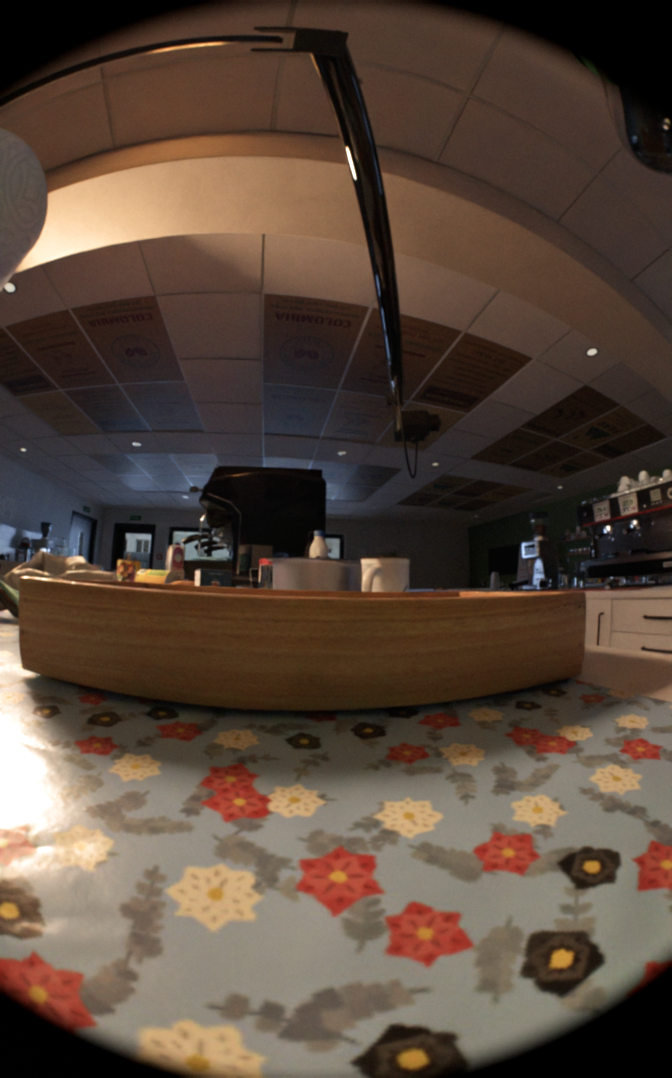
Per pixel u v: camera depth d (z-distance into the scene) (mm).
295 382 2323
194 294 1363
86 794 50
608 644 1069
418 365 2022
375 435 3221
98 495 5501
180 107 308
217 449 3608
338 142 521
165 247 1009
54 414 2404
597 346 1364
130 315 1437
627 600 998
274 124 465
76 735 77
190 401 2540
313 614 126
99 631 117
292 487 1302
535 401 2198
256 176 518
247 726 111
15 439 2716
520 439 2948
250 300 1457
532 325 1397
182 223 655
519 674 130
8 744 55
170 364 1994
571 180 433
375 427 3043
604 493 3930
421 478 4471
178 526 7051
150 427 2966
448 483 4644
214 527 1435
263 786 71
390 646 127
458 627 130
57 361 1674
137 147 409
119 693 123
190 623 121
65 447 3180
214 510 1390
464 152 505
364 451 3629
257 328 1697
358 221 696
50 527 4553
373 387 2355
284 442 3439
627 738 64
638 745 57
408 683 126
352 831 53
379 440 3336
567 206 574
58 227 492
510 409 2399
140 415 2694
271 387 2390
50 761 57
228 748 91
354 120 159
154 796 58
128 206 526
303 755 91
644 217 383
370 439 3324
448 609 131
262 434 3255
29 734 66
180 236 963
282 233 751
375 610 128
